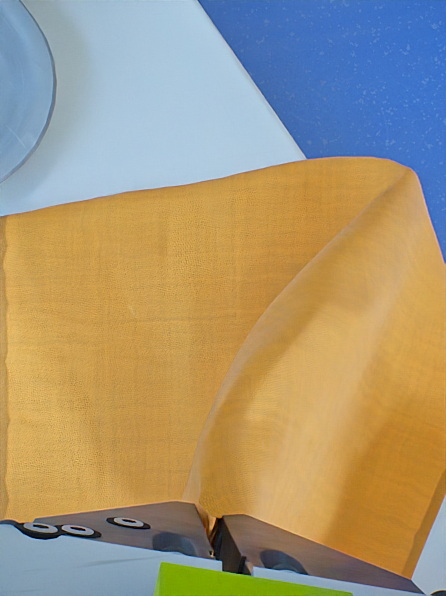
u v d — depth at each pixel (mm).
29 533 190
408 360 425
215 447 264
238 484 262
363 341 363
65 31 444
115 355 426
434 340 432
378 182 432
